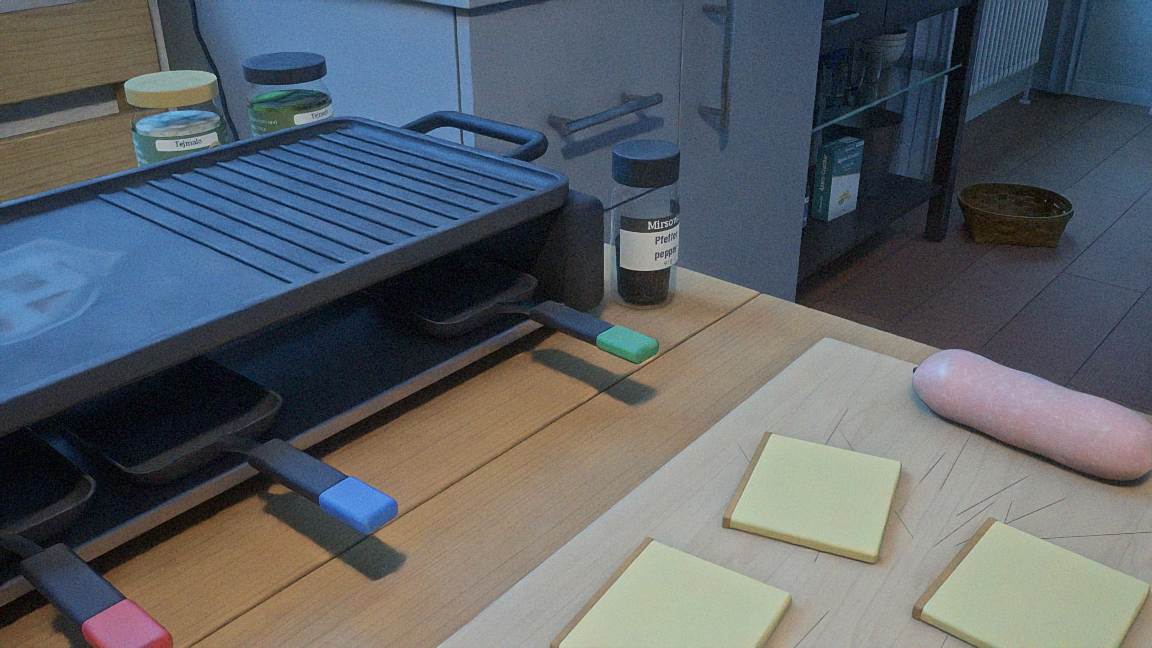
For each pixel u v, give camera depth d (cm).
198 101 81.2
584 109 116.8
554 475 52.3
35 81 122.3
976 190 288.9
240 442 46.5
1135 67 391.9
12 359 43.5
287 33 119.3
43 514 44.9
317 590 44.7
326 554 46.9
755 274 159.9
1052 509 46.3
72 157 128.2
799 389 55.8
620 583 41.2
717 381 60.6
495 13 102.1
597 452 54.1
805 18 148.9
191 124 83.6
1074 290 247.3
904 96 286.8
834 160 238.3
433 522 48.9
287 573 45.7
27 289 49.5
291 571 45.9
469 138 105.4
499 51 104.0
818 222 244.7
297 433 51.1
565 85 113.2
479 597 44.3
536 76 109.2
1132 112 386.0
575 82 114.3
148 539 47.9
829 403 54.5
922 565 43.0
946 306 239.9
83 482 45.5
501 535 48.0
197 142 82.1
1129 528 45.0
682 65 128.9
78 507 43.8
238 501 50.5
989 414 49.9
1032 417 48.6
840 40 199.8
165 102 80.0
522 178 63.7
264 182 63.3
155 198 60.3
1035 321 232.8
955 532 44.9
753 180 150.9
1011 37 357.7
